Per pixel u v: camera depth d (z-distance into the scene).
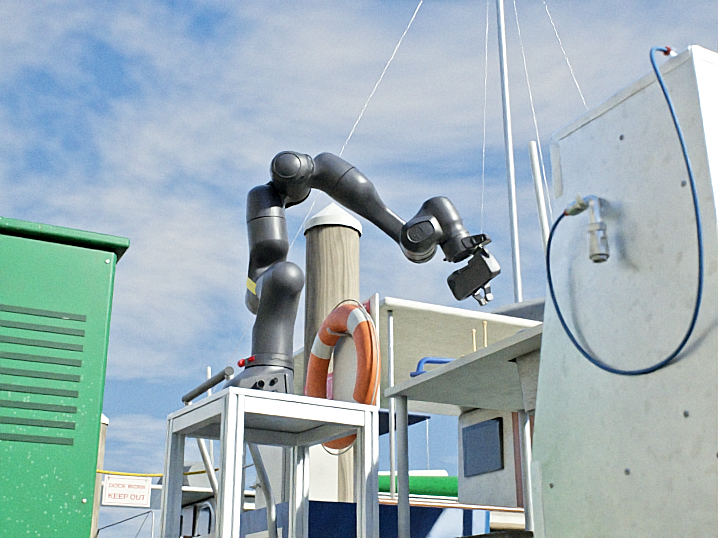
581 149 1.146
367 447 2.344
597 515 1.020
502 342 2.265
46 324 1.799
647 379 0.990
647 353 0.996
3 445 1.697
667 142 1.022
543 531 1.089
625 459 0.998
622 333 1.033
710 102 0.999
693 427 0.927
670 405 0.957
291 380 2.455
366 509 2.290
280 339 2.467
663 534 0.937
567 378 1.099
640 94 1.072
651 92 1.057
